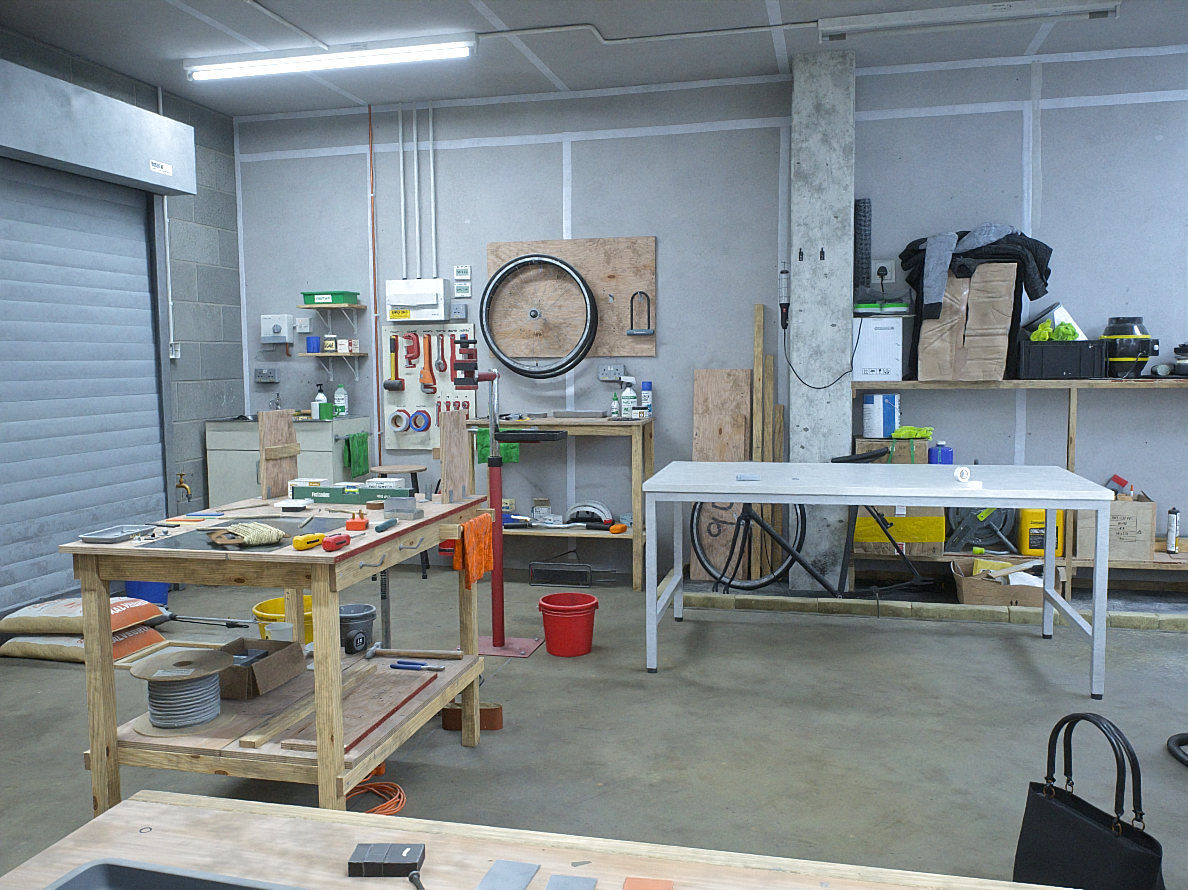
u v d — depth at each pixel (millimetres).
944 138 5092
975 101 5043
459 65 5038
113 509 4957
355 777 2322
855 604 4670
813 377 5017
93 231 4882
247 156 6031
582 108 5522
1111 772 2913
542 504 5711
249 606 5012
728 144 5351
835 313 4968
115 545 2351
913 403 5239
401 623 4654
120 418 5026
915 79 5101
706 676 3831
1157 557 4816
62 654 4076
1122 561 4765
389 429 5942
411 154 5783
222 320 5951
